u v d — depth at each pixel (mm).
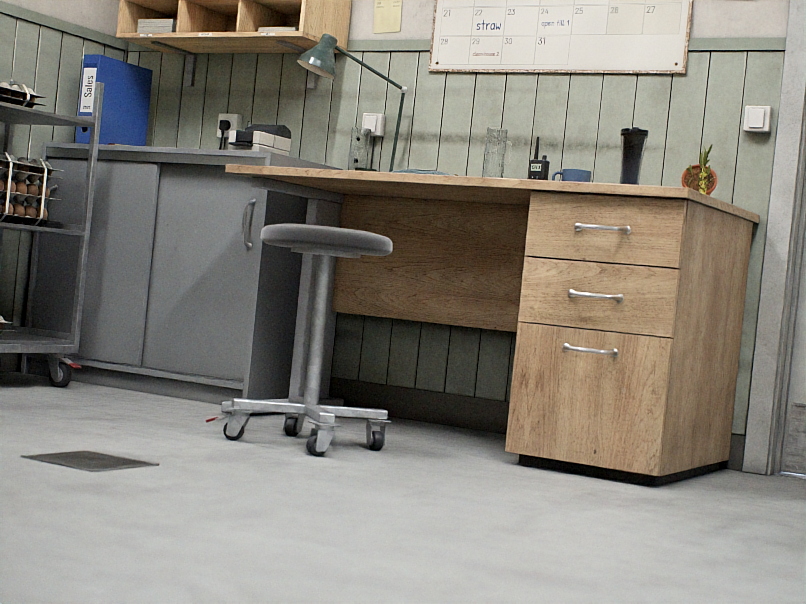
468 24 4229
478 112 4211
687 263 3242
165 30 4517
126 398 4068
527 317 3375
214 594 1731
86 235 4218
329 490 2680
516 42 4144
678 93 3893
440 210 4075
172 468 2764
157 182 4319
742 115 3797
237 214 4177
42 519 2104
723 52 3832
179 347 4269
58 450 2857
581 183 3296
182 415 3759
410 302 4114
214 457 2986
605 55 3998
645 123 3938
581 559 2218
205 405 4094
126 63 4666
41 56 4560
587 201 3307
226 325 4181
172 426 3480
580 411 3295
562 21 4071
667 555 2333
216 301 4204
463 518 2506
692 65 3876
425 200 4102
